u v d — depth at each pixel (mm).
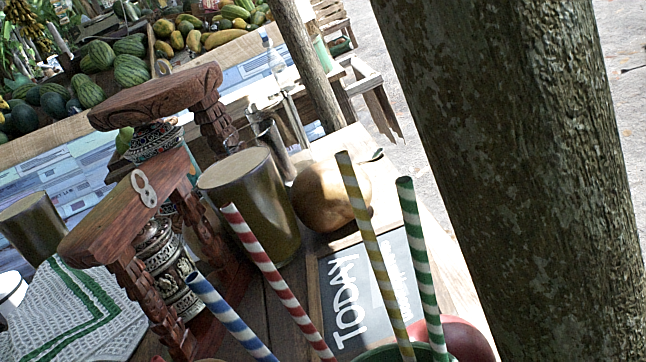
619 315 241
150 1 14189
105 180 1858
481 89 197
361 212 232
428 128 224
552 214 216
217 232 565
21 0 3804
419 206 585
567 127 202
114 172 1874
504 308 255
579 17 193
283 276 573
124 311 619
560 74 194
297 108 1906
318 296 500
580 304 235
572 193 212
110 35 3972
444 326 328
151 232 488
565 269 227
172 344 466
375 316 450
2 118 3196
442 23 190
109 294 656
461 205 236
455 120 209
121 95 754
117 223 431
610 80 2662
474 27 186
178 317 480
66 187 3339
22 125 3354
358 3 7687
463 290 445
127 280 434
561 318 239
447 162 227
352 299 482
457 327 327
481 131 206
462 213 239
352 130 860
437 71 201
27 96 3562
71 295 686
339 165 226
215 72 673
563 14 188
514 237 226
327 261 551
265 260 233
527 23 184
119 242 427
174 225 771
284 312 517
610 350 246
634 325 247
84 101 3222
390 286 243
